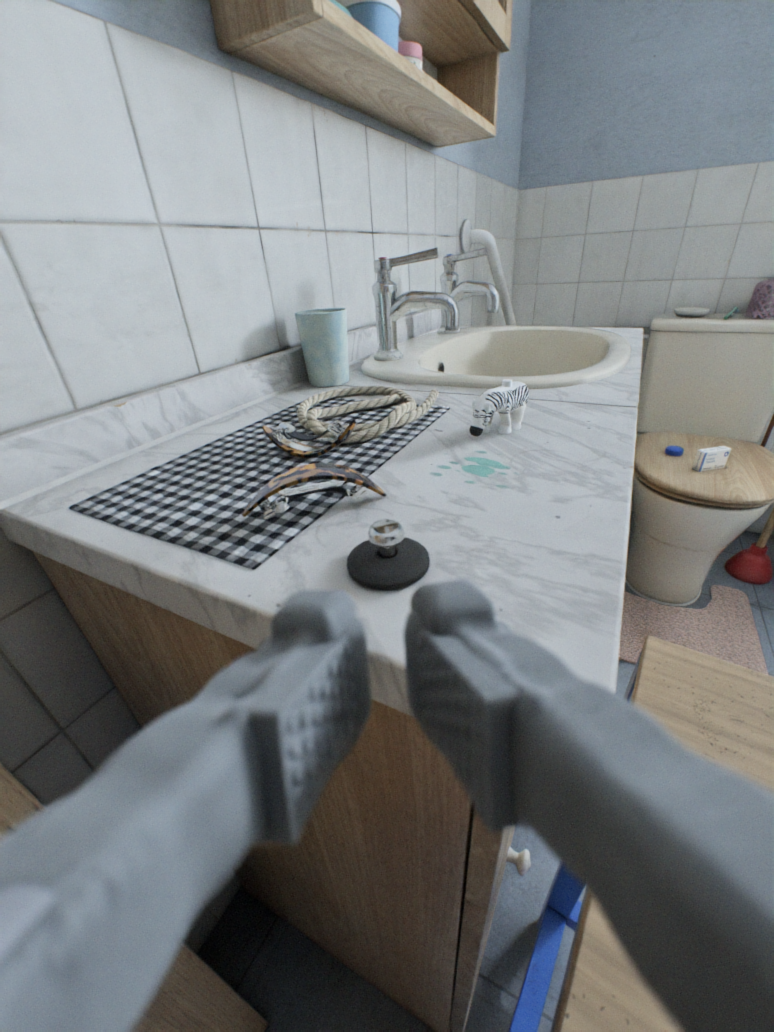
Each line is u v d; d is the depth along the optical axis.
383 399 0.504
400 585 0.224
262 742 0.060
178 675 0.352
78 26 0.336
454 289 0.872
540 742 0.054
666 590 1.344
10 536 0.358
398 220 0.829
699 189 1.279
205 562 0.259
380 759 0.255
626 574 1.478
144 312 0.435
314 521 0.292
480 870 0.268
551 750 0.052
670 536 1.205
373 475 0.350
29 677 0.406
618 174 1.353
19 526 0.333
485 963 0.692
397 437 0.420
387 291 0.652
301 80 0.540
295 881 0.543
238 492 0.336
